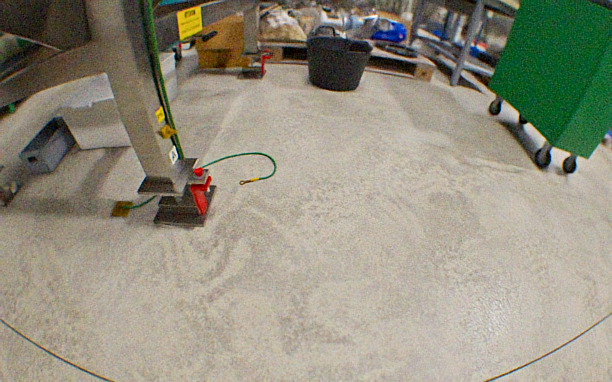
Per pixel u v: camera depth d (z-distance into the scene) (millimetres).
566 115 756
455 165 881
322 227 617
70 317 340
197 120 899
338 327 453
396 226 645
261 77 1223
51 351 268
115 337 351
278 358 399
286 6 1371
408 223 656
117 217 547
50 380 223
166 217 561
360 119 1018
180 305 434
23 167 606
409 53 1428
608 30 403
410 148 913
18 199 495
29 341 251
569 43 637
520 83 1023
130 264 469
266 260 537
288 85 1196
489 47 4200
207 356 378
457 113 1253
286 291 494
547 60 800
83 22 396
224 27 1152
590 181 1076
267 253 549
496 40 3678
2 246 361
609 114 670
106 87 825
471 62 1609
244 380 361
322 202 673
